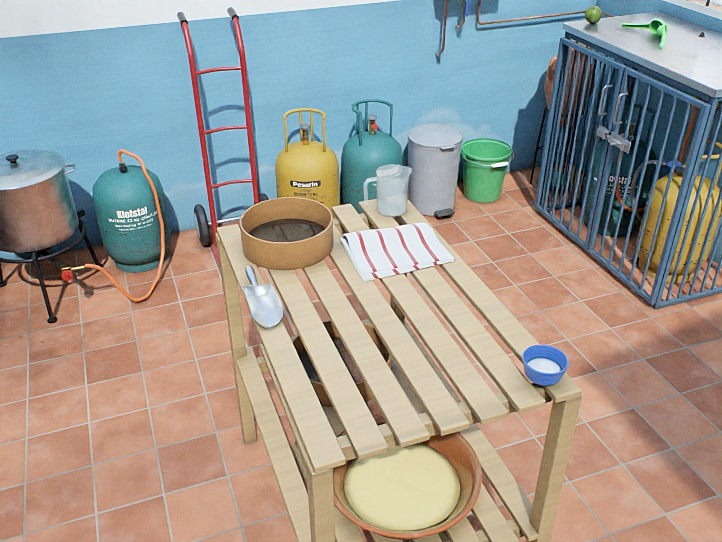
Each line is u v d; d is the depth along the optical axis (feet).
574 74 11.473
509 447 7.810
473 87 12.223
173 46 10.158
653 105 11.414
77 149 10.439
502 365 4.911
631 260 10.892
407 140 12.312
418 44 11.454
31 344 9.313
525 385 4.745
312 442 4.339
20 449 7.833
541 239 11.414
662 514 7.090
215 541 6.856
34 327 9.608
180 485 7.409
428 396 4.663
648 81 9.015
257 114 11.118
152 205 10.194
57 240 9.456
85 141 10.420
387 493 5.681
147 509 7.166
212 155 11.211
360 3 10.777
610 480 7.436
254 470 7.564
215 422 8.142
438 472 5.863
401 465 5.912
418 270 5.888
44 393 8.555
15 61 9.561
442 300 5.540
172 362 9.001
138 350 9.199
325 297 5.581
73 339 9.392
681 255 9.503
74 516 7.106
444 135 11.471
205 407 8.340
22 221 9.077
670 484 7.393
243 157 11.411
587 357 9.040
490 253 11.078
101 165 10.684
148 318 9.756
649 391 8.528
